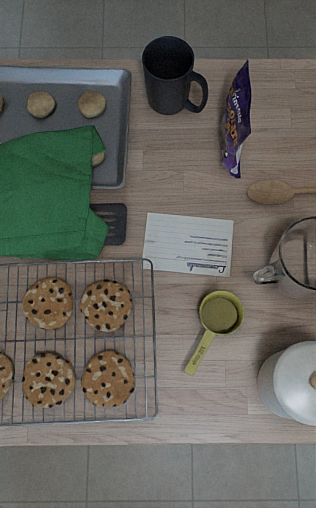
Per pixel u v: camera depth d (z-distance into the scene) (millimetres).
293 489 1456
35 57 1847
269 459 1478
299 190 887
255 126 935
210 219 885
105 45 1862
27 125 933
